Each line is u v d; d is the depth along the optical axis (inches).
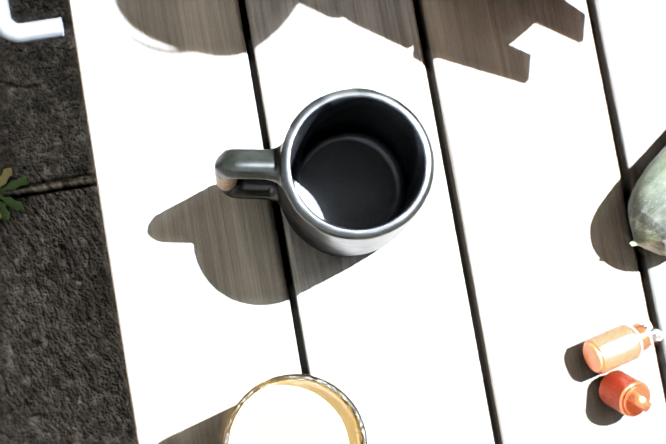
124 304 32.92
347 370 32.97
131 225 33.14
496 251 33.46
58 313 53.95
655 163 32.49
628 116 33.98
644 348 32.78
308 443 28.74
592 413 33.11
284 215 33.37
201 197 33.29
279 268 33.19
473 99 33.86
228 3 33.86
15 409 53.46
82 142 54.76
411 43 33.95
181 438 32.62
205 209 33.26
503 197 33.61
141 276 33.01
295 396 28.84
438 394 33.00
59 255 54.22
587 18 34.24
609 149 33.86
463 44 34.00
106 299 54.10
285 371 32.91
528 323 33.29
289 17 33.89
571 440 33.02
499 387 33.09
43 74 55.00
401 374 33.02
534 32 34.12
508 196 33.62
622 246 33.60
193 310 32.98
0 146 54.61
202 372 32.82
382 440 32.82
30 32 33.71
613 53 34.14
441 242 33.42
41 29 33.71
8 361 53.65
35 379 53.62
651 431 33.12
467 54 33.98
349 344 33.05
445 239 33.43
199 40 33.73
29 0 55.32
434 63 33.95
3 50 55.04
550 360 33.21
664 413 33.20
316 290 33.16
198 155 33.40
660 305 33.48
